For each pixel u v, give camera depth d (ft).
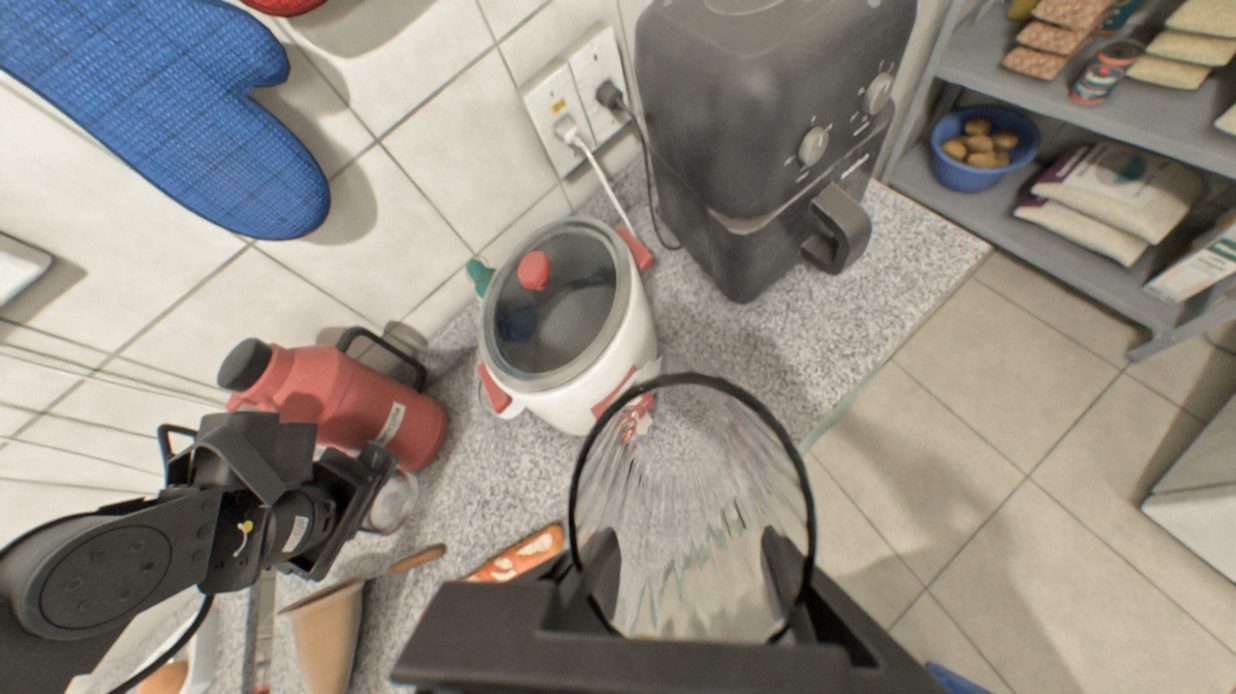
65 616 0.647
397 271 1.782
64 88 0.862
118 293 1.251
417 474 1.993
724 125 1.105
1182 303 3.145
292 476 1.015
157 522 0.761
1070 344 3.640
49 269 1.131
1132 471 3.118
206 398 1.603
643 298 1.482
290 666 1.738
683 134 1.318
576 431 1.612
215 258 1.349
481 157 1.707
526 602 0.228
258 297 1.501
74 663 0.678
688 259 2.049
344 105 1.317
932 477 3.526
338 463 1.284
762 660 0.175
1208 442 2.865
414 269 1.827
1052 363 3.619
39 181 1.028
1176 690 2.578
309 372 1.415
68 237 1.116
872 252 1.723
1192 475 2.746
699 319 1.859
